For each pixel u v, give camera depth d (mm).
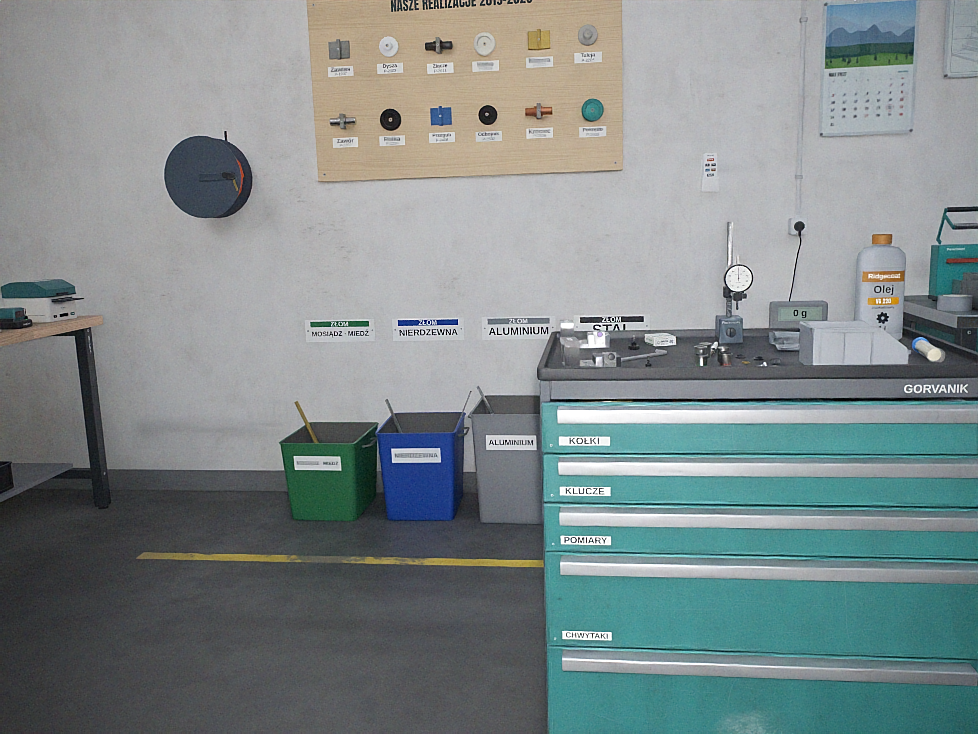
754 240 3427
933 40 3216
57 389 3937
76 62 3652
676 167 3415
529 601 2681
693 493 1469
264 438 3849
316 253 3666
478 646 2408
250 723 2070
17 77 3697
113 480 3977
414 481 3397
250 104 3589
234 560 3088
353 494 3428
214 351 3805
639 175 3439
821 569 1430
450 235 3579
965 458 1401
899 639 1468
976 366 1382
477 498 3691
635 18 3336
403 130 3509
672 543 1490
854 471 1394
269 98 3574
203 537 3330
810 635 1487
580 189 3478
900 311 1752
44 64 3672
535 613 2598
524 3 3361
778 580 1477
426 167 3524
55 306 3418
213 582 2903
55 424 3970
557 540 1516
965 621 1448
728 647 1510
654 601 1513
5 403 3984
